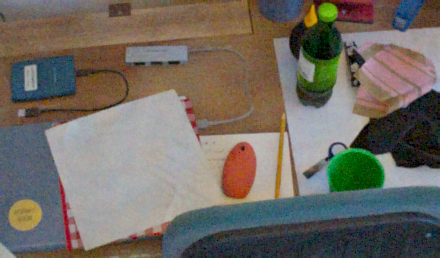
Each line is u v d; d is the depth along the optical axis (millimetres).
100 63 1366
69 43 1388
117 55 1374
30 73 1339
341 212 992
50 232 1180
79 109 1312
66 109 1311
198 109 1318
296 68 1359
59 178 1224
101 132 1265
